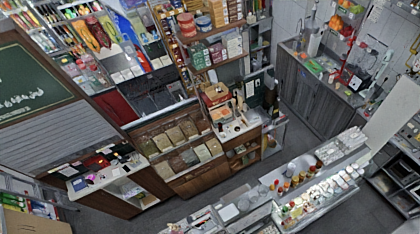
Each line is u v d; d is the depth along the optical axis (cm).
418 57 196.8
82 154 173.0
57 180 190.2
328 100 273.1
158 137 210.1
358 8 209.1
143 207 276.5
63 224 258.8
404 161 230.7
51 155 159.4
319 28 254.0
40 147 150.3
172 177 224.5
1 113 122.4
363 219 280.7
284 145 332.9
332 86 257.3
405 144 219.6
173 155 220.1
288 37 327.7
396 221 279.5
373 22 213.3
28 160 153.1
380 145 165.8
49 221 241.4
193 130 213.3
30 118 132.3
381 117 151.6
